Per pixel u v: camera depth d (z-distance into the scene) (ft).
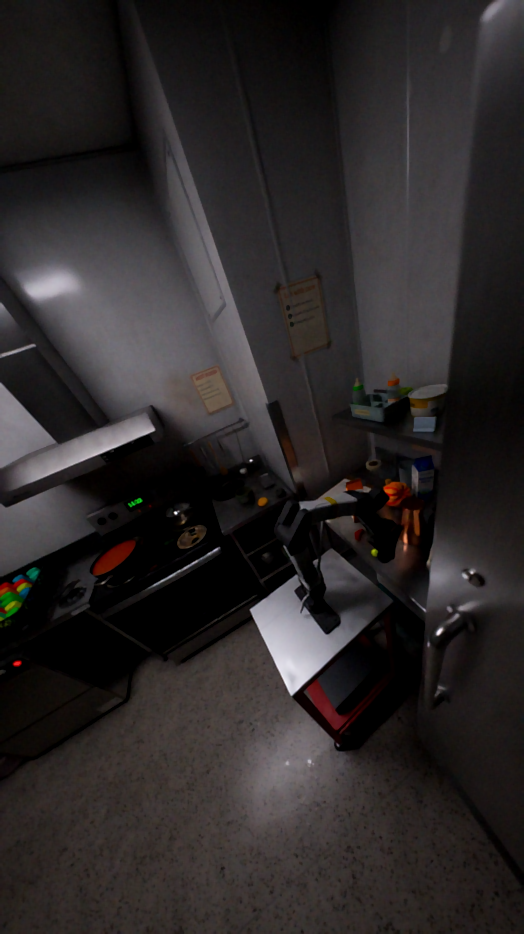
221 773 3.949
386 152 2.449
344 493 2.333
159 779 4.124
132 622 4.514
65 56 2.334
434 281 2.615
